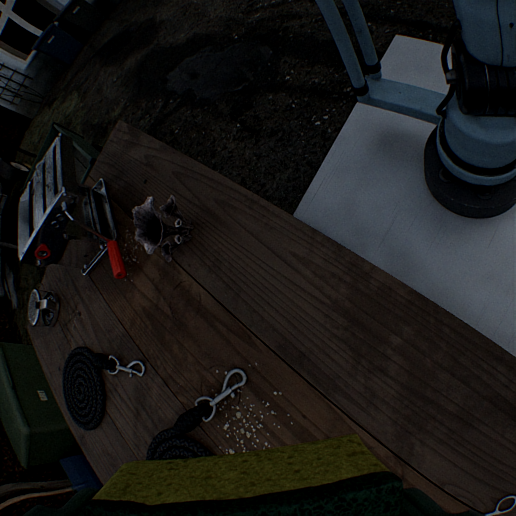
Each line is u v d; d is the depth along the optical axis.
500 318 0.357
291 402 0.376
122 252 0.594
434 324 0.315
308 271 0.397
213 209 0.494
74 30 3.365
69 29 3.274
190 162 0.542
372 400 0.331
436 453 0.286
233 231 0.466
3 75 2.810
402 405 0.315
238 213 0.468
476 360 0.287
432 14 1.115
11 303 2.767
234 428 0.407
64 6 2.636
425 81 0.455
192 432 0.440
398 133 0.466
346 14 1.346
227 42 1.737
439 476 0.278
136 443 0.494
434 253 0.414
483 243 0.383
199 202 0.512
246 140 1.491
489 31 0.149
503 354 0.275
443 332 0.309
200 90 1.752
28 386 1.536
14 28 2.555
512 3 0.117
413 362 0.319
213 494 0.055
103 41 2.979
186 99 1.800
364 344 0.348
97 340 0.591
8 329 2.605
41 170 0.525
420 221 0.430
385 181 0.465
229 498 0.053
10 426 1.317
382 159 0.473
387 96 0.393
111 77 2.481
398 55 0.486
